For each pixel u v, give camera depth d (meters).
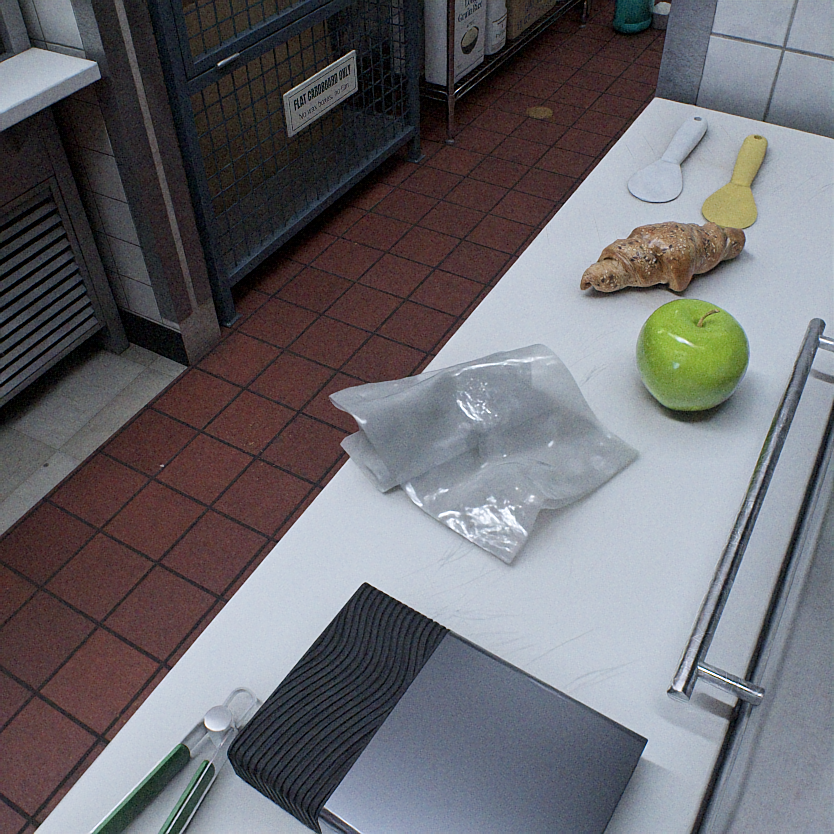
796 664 0.403
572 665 0.474
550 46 3.343
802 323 0.683
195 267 1.902
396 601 0.462
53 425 1.879
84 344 2.078
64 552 1.631
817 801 0.343
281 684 0.428
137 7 1.496
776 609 0.494
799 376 0.571
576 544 0.533
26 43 1.520
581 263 0.747
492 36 2.821
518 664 0.475
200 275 1.928
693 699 0.457
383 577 0.518
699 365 0.561
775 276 0.730
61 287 1.821
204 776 0.416
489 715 0.414
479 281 2.227
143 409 1.910
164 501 1.718
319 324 2.113
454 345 0.671
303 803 0.388
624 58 3.250
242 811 0.419
